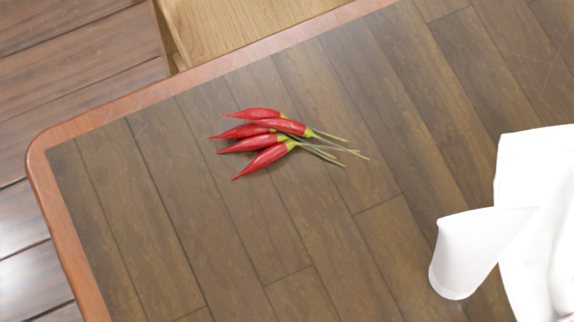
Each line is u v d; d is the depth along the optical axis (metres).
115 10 1.686
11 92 1.635
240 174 0.774
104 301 0.743
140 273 0.750
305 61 0.810
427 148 0.781
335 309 0.737
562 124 0.786
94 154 0.784
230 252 0.754
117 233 0.761
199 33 1.154
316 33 0.820
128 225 0.763
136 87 1.634
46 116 1.619
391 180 0.772
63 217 0.768
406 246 0.753
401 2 0.827
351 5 0.828
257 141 0.774
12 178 1.582
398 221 0.760
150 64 1.648
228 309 0.739
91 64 1.650
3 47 1.665
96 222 0.765
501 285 0.741
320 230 0.759
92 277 0.750
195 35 1.153
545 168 0.769
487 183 0.770
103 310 0.741
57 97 1.630
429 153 0.779
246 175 0.776
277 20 1.158
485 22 0.819
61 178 0.778
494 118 0.789
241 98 0.799
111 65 1.649
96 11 1.686
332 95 0.798
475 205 0.763
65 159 0.783
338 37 0.817
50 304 1.508
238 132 0.777
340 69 0.806
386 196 0.767
